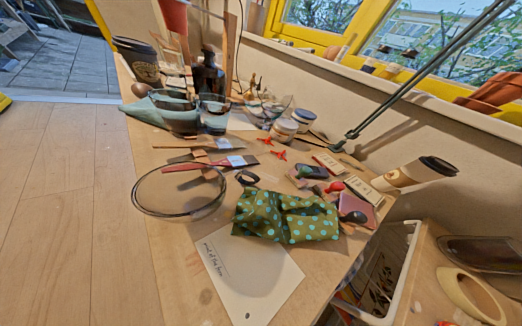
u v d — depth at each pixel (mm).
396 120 401
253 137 426
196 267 166
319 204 269
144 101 363
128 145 1050
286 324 153
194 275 161
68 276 524
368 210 306
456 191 359
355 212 233
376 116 379
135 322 492
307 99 609
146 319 503
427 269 276
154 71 410
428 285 251
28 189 683
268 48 678
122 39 347
